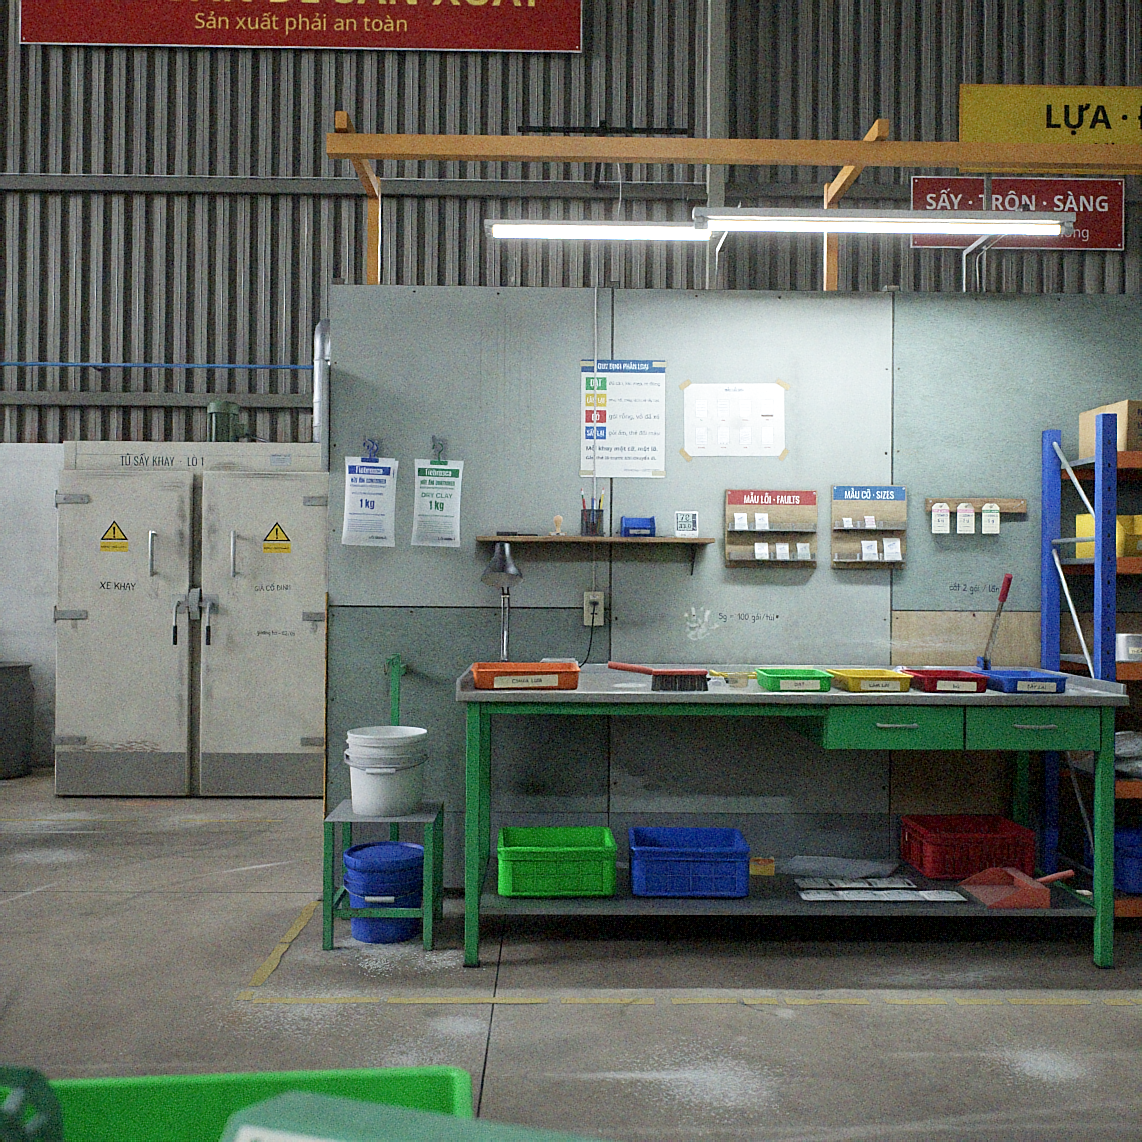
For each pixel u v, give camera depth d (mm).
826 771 4021
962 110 4061
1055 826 3985
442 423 4005
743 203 3554
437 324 4007
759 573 4021
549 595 4009
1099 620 3601
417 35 6845
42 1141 749
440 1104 1235
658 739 4012
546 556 4009
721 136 6787
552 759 4006
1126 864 3639
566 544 4010
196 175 6845
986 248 3948
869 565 4015
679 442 4018
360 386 4002
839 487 4014
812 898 3431
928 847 3684
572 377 4014
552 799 4005
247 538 5825
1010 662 4033
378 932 3526
